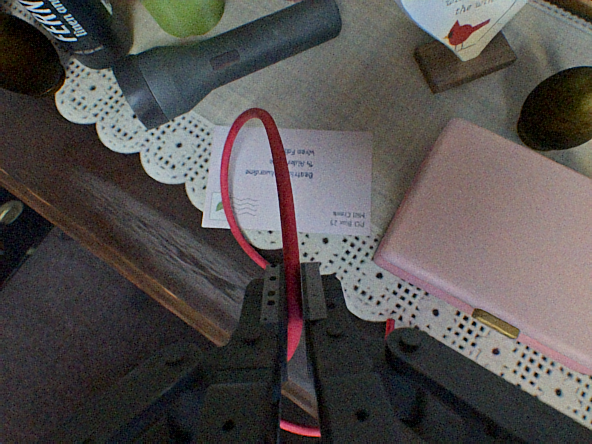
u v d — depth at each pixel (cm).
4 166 29.6
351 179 28.2
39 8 24.3
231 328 26.3
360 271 26.8
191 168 29.1
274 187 28.2
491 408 7.5
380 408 7.0
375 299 26.3
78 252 107.4
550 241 21.3
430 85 29.5
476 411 7.5
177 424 9.1
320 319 10.5
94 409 7.8
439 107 29.5
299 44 28.7
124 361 100.3
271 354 9.1
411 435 9.3
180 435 9.2
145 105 25.9
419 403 9.3
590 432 6.9
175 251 27.6
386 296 26.4
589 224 21.5
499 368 25.1
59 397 98.7
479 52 29.0
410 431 9.3
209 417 7.0
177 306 27.3
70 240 107.9
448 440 8.9
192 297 26.8
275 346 9.7
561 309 20.5
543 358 25.3
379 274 26.8
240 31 27.4
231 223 27.1
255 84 30.4
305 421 95.7
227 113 29.9
